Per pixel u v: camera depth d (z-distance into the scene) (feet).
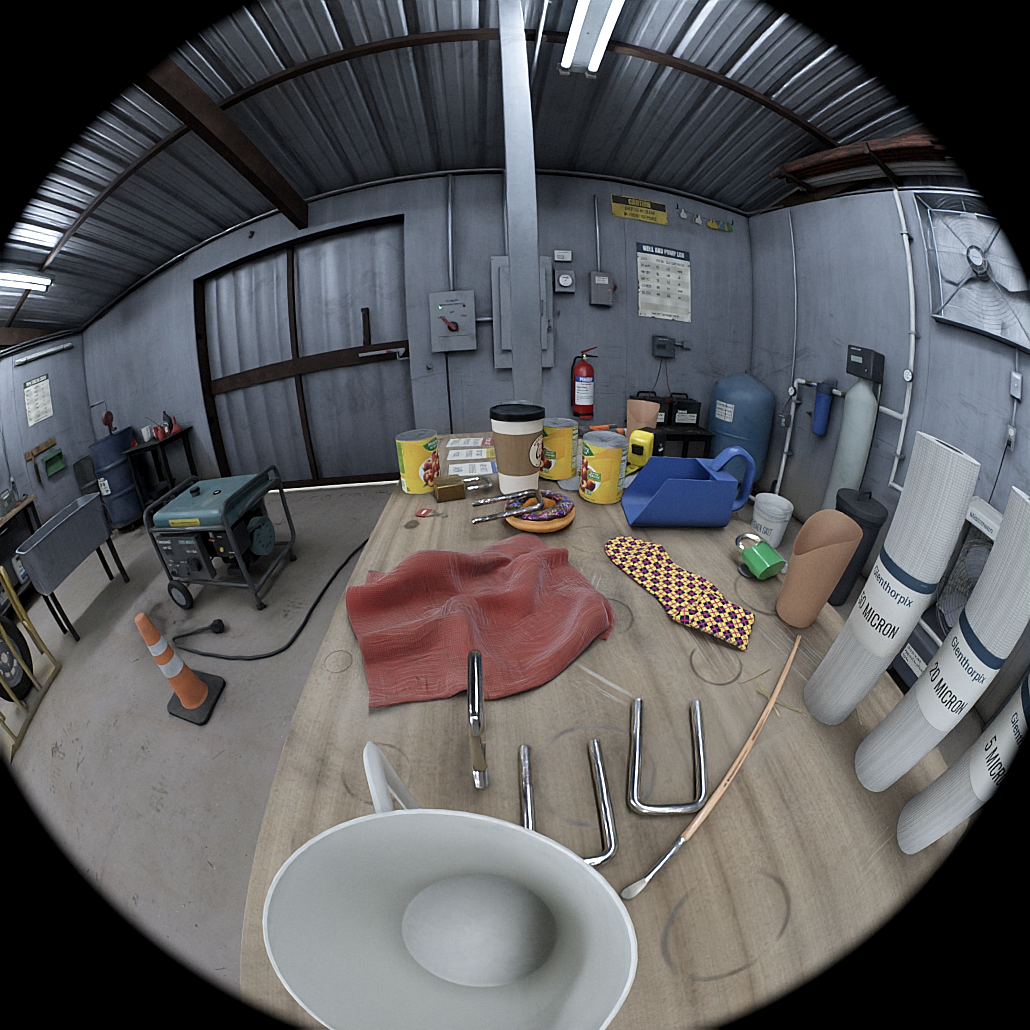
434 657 1.041
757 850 0.382
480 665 0.637
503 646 1.082
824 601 0.910
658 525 1.684
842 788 0.415
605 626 1.090
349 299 7.670
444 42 1.809
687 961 0.175
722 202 6.142
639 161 5.258
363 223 6.474
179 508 4.363
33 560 2.151
